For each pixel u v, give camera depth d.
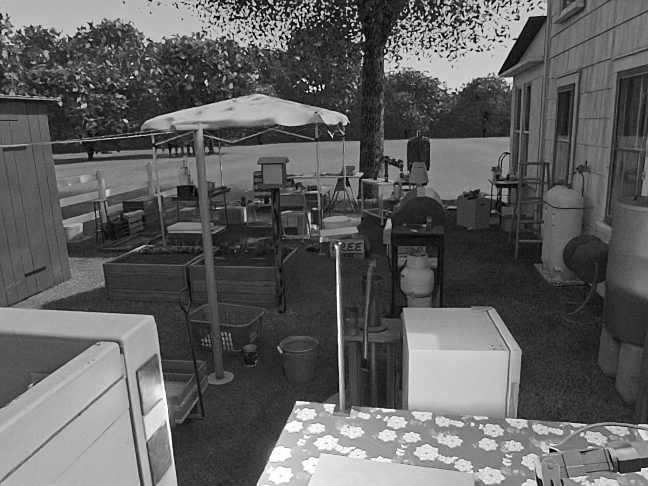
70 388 0.940
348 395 2.830
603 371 3.402
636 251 2.870
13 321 1.235
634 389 2.986
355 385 2.806
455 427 1.542
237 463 2.589
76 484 0.957
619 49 4.442
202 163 3.150
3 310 1.316
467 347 1.999
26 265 5.326
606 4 4.763
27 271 5.340
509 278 5.542
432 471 1.343
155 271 5.055
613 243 3.048
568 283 5.241
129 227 8.610
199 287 5.002
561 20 6.093
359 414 1.633
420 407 2.051
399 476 1.329
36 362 1.183
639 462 0.747
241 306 4.181
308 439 1.510
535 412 2.976
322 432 1.542
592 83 5.163
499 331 2.148
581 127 5.534
